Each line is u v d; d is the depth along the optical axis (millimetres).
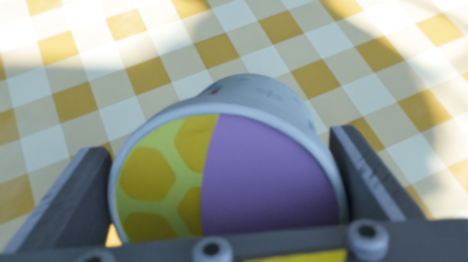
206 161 107
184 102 107
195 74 258
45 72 261
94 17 282
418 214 81
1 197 221
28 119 244
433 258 57
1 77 259
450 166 225
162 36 273
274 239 63
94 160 117
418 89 250
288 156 103
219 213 113
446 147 231
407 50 264
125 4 288
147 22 279
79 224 99
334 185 103
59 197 98
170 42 271
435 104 244
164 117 103
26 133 239
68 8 287
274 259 59
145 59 264
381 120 240
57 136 238
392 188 90
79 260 59
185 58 264
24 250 80
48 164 230
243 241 63
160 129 106
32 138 238
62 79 258
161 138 107
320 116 242
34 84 256
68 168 113
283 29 274
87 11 285
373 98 247
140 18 281
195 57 264
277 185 107
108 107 247
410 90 249
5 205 219
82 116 244
